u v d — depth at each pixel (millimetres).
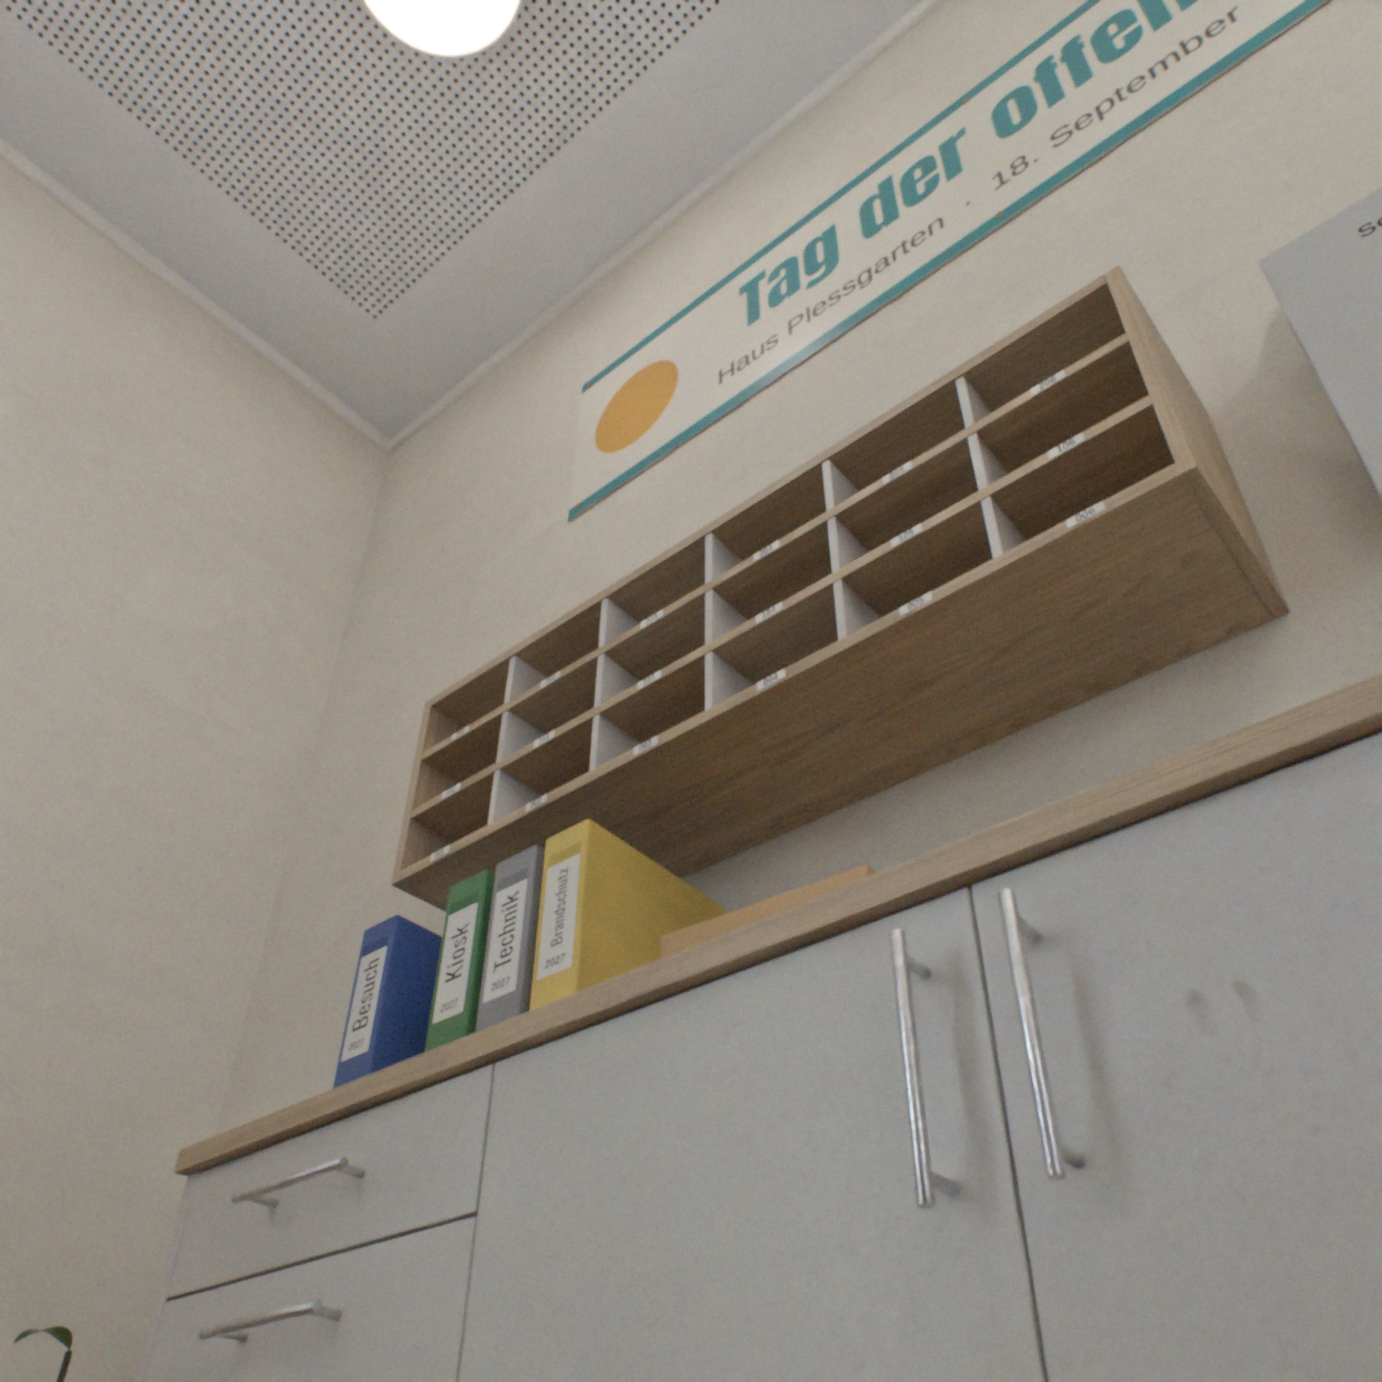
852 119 2700
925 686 1465
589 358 3035
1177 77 1968
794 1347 828
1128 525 1253
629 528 2473
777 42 2797
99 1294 2118
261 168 3044
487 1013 1424
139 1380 1344
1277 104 1784
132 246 3181
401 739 2700
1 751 2371
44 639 2541
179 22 2778
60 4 2747
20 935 2258
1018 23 2413
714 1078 995
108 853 2461
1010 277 2018
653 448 2558
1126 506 1233
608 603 1838
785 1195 893
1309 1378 624
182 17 2758
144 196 3100
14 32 2785
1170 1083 745
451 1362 1038
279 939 2623
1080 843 876
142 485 2908
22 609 2529
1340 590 1331
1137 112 1994
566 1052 1133
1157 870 820
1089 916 837
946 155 2338
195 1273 1373
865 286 2303
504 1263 1053
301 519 3290
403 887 1855
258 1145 1407
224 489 3112
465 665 2667
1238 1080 719
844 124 2715
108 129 2963
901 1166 841
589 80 2866
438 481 3318
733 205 2903
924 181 2346
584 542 2574
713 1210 931
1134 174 1930
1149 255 1812
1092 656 1419
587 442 2789
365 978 1645
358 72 2853
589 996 1127
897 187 2405
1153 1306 690
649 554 2368
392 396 3594
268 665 2992
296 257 3235
